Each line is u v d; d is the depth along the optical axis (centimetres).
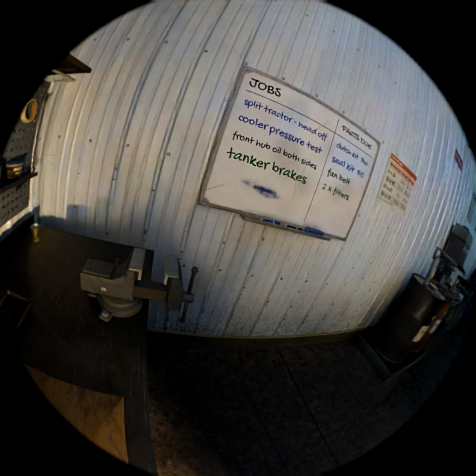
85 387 34.8
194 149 110.4
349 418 122.3
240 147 113.2
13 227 64.8
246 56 93.2
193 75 92.7
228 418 113.9
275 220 135.8
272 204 131.5
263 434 105.8
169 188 115.5
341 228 152.7
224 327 167.9
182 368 143.6
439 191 177.5
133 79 84.9
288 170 125.0
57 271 64.7
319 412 129.0
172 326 155.5
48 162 85.9
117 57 75.4
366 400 141.6
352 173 136.3
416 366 190.5
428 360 202.8
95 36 62.3
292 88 103.9
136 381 44.1
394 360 174.3
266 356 180.4
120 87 84.8
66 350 40.9
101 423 27.7
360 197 146.1
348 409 132.1
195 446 86.8
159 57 82.9
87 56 67.8
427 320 154.1
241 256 144.1
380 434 99.7
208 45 85.9
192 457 78.3
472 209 239.8
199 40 83.2
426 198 174.9
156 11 66.0
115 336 54.3
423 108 129.7
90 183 101.5
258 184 124.4
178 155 109.5
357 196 145.0
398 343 172.3
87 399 31.4
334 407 134.5
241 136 110.8
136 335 58.2
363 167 136.5
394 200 158.3
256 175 121.9
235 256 143.3
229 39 86.3
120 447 24.3
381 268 190.0
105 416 30.0
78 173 95.7
